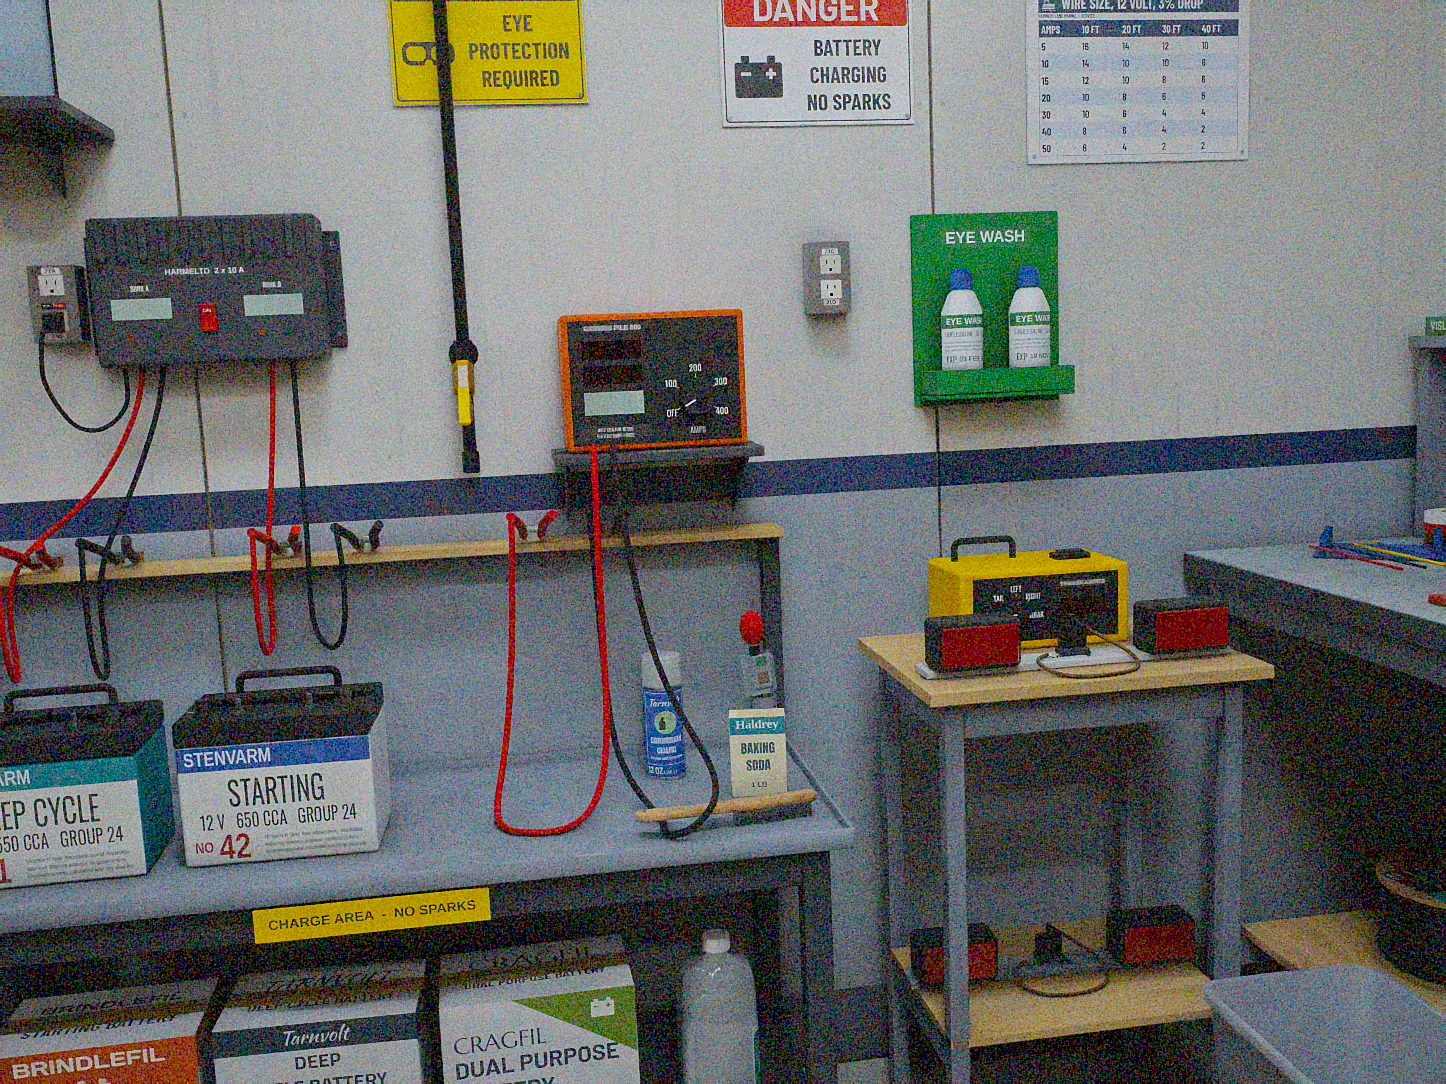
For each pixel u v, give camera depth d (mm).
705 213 2183
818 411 2256
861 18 2178
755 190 2191
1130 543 2376
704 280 2197
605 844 1854
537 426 2185
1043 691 1880
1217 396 2365
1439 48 2345
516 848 1854
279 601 2157
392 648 2195
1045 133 2251
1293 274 2358
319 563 2084
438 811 2024
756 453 2043
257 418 2115
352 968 2062
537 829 1897
